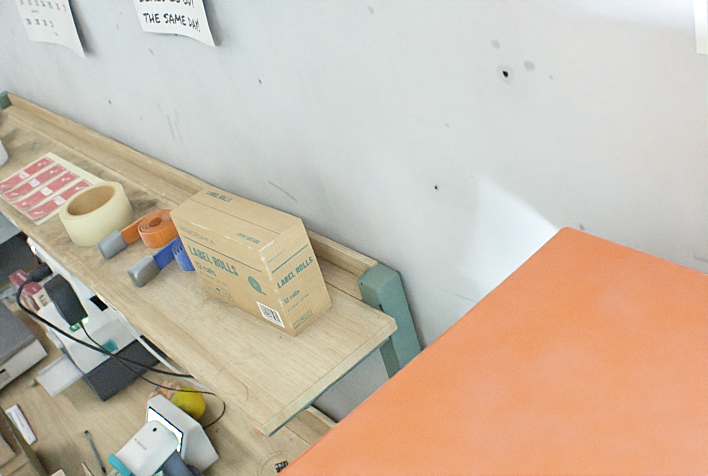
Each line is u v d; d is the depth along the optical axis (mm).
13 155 1550
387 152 786
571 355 471
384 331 847
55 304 1176
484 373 479
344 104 796
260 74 891
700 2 439
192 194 1201
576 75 548
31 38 1453
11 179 1445
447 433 449
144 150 1342
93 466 1466
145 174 1303
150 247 1105
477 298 810
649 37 483
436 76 665
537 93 587
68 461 1493
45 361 1782
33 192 1370
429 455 439
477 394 467
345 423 476
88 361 1548
